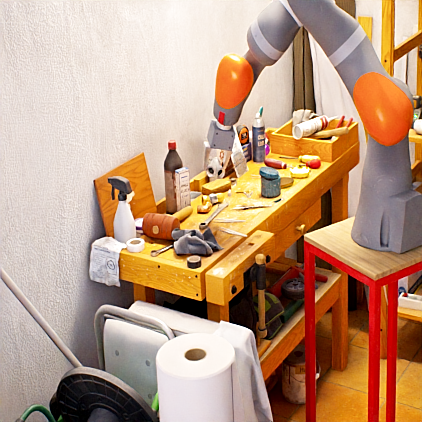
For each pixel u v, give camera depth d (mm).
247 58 3174
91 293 3303
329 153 3802
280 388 4105
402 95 2874
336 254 2990
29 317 3028
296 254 4776
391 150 2994
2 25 2772
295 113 4116
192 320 2982
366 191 3002
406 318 4590
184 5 3609
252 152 3959
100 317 3084
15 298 2961
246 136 3864
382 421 3844
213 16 3802
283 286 3780
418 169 4395
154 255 3102
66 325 3201
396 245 2959
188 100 3711
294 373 3952
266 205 3431
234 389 2573
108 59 3228
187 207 3391
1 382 2952
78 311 3248
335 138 3836
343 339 4158
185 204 3429
